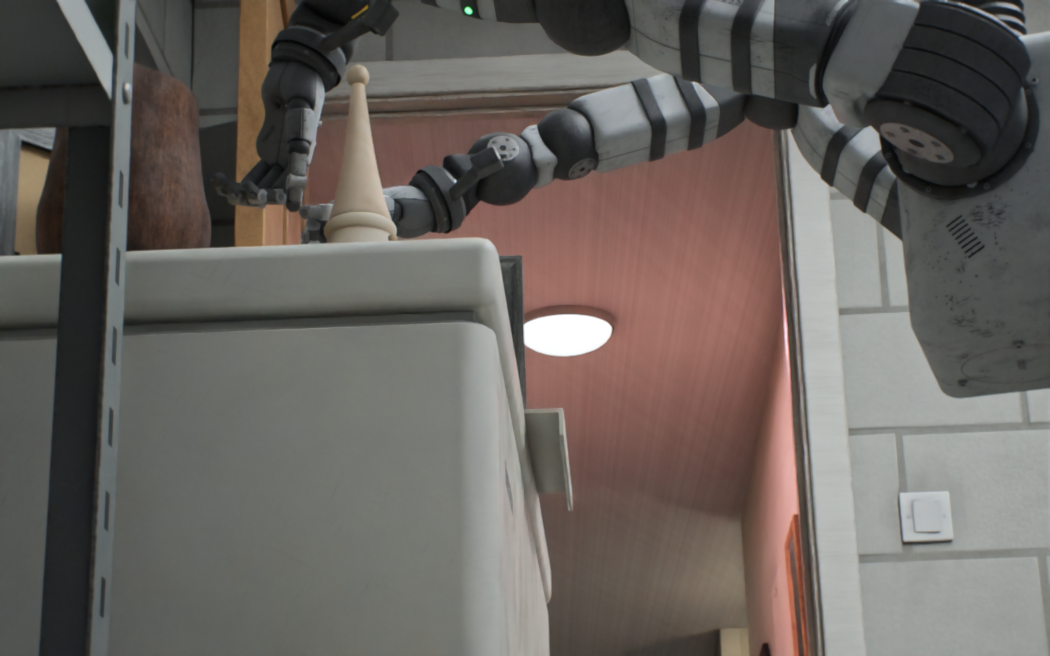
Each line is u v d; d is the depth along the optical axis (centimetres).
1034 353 166.2
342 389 139.7
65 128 157.5
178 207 154.9
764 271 582.5
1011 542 357.1
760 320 620.9
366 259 142.7
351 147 160.6
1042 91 161.0
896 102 151.3
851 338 370.5
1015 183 159.4
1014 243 158.1
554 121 198.3
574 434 728.2
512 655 149.7
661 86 200.5
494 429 140.0
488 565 136.0
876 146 196.4
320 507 137.0
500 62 390.3
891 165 162.9
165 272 143.1
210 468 138.3
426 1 171.9
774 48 156.8
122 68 127.8
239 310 142.4
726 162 511.3
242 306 142.3
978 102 150.5
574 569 925.6
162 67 368.5
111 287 122.6
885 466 362.4
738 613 1024.1
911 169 160.3
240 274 142.8
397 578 135.2
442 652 133.4
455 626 134.0
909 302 163.4
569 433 726.9
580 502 816.1
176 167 156.3
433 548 135.7
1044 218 157.8
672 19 159.4
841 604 353.2
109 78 125.6
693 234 555.1
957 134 150.7
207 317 142.8
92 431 122.7
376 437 138.4
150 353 141.2
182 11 389.0
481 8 169.4
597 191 526.2
